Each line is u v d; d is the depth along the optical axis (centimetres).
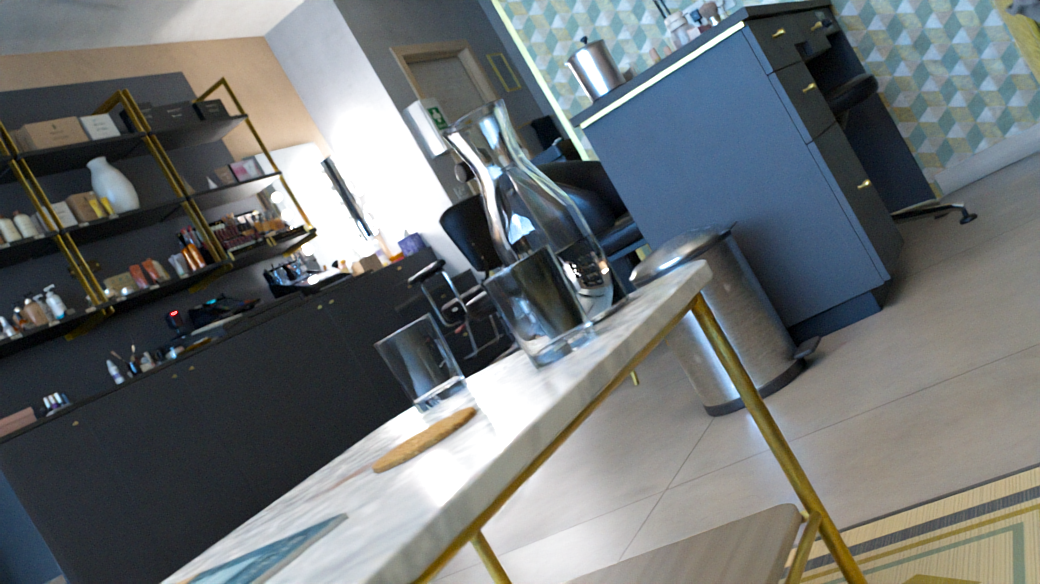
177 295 506.9
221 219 554.4
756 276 238.2
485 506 57.6
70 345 446.9
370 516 64.4
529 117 783.1
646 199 244.0
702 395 222.3
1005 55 312.4
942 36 318.1
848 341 220.9
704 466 191.2
